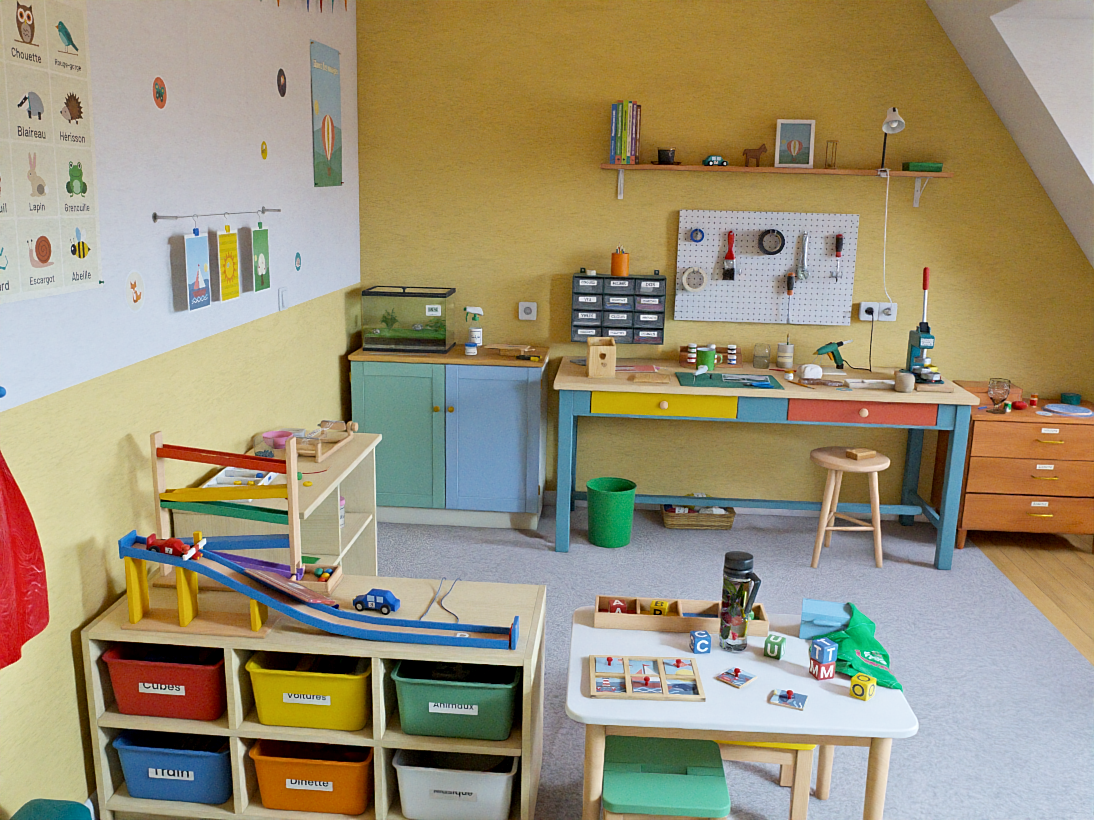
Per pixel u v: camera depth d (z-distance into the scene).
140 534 2.535
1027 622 3.558
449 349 4.429
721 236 4.414
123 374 2.416
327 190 4.040
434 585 2.505
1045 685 3.095
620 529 4.205
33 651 2.069
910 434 4.499
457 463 4.338
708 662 2.198
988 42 3.842
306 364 3.858
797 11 4.198
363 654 2.154
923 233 4.363
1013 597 3.780
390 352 4.360
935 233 4.359
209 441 2.954
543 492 4.640
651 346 4.575
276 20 3.364
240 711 2.244
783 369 4.385
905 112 4.255
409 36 4.349
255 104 3.209
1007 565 4.110
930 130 4.263
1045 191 4.281
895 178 4.320
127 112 2.378
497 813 2.243
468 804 2.242
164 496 2.438
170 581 2.457
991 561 4.153
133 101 2.405
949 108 4.237
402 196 4.510
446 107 4.405
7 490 1.883
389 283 4.606
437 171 4.472
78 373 2.210
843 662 2.186
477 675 2.462
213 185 2.906
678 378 4.104
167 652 2.352
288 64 3.505
